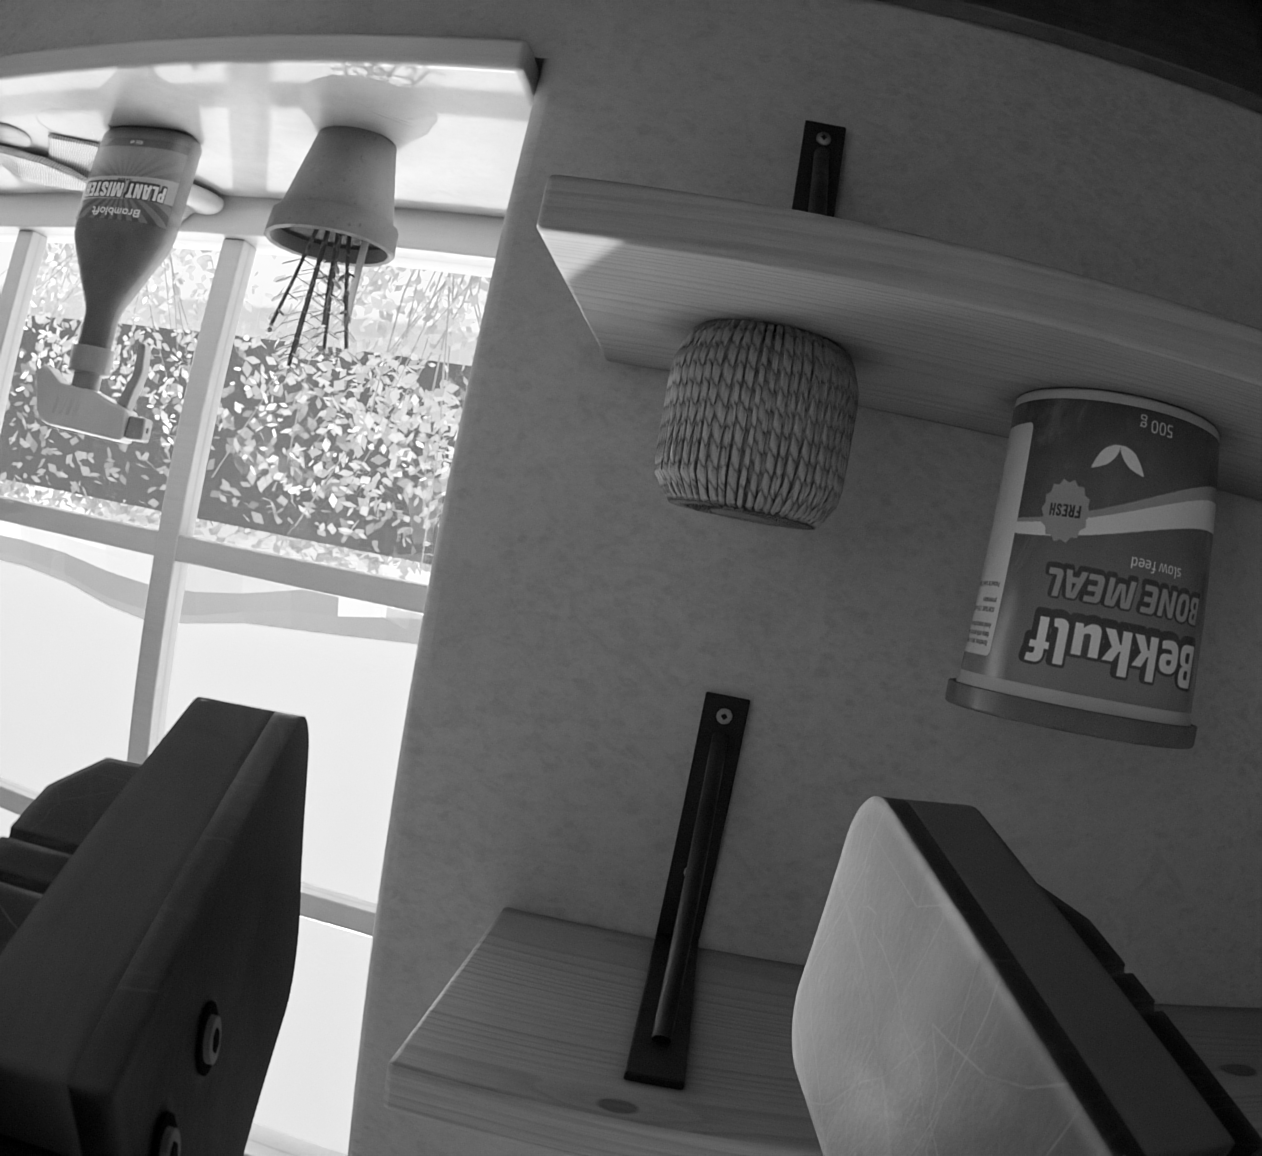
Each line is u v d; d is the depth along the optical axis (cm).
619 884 51.7
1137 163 49.7
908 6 50.7
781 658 51.2
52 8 57.0
